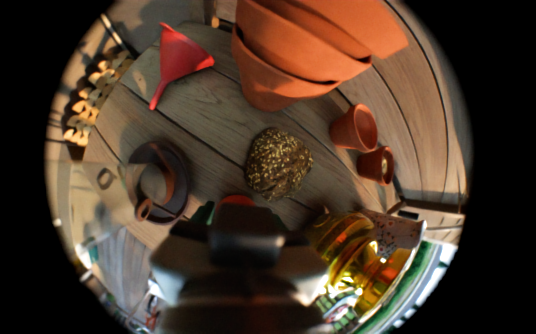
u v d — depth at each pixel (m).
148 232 0.160
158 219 0.162
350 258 0.106
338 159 0.257
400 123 0.190
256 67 0.094
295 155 0.184
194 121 0.190
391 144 0.265
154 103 0.160
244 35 0.083
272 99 0.152
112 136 0.145
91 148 0.123
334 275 0.107
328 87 0.101
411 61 0.066
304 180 0.230
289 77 0.091
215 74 0.199
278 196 0.197
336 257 0.113
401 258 0.052
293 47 0.060
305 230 0.194
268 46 0.067
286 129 0.225
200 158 0.192
